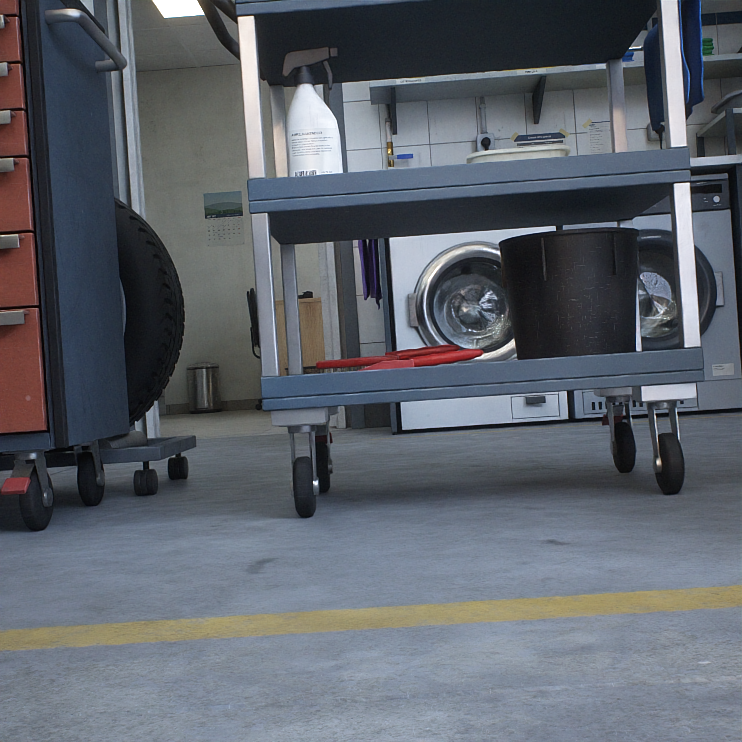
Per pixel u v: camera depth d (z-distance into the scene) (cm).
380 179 175.5
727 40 446.2
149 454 230.8
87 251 203.6
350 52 200.8
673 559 122.2
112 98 454.0
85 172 205.9
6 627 110.1
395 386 175.5
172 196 856.3
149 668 90.3
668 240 383.2
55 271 181.6
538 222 212.7
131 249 239.8
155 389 247.7
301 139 182.8
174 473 266.2
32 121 181.4
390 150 446.2
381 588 117.0
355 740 69.2
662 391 175.3
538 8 182.9
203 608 112.9
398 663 86.7
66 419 182.1
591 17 189.7
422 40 196.4
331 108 451.0
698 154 442.8
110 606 117.2
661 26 174.6
